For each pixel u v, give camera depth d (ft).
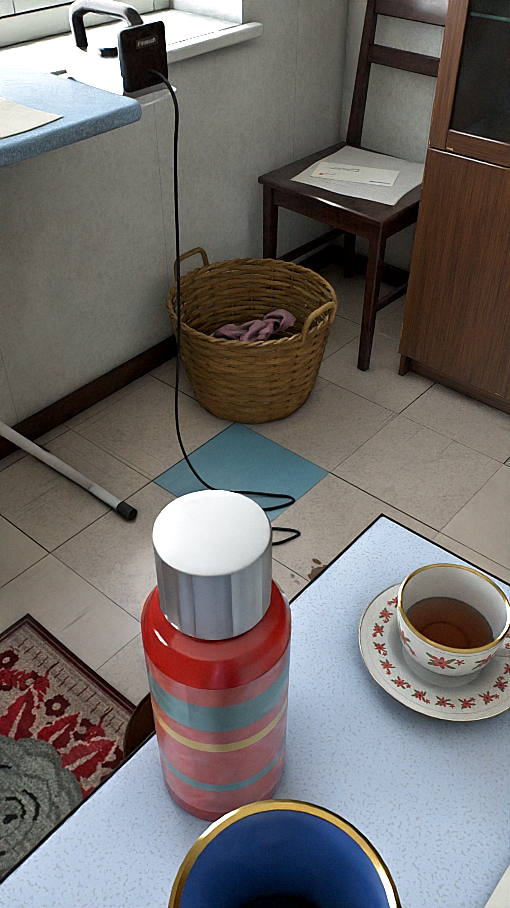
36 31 5.956
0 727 4.539
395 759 1.977
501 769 1.958
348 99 7.776
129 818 1.867
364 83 7.284
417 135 7.479
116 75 4.414
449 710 2.022
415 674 2.141
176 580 1.377
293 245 8.251
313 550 5.594
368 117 7.728
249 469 6.247
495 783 1.931
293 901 1.413
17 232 5.600
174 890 1.000
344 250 8.428
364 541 2.537
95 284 6.372
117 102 4.254
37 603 5.239
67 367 6.528
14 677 4.788
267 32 6.642
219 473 6.212
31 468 6.258
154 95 6.012
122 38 4.249
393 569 2.447
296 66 7.098
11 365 6.070
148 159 6.236
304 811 1.078
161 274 6.910
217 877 1.075
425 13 6.653
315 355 6.373
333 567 2.453
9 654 4.913
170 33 6.144
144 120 6.040
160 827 1.851
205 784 1.732
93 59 4.527
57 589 5.329
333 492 6.046
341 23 7.320
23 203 5.536
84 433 6.589
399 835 1.837
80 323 6.429
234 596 1.395
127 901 1.732
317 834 1.087
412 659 2.180
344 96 7.789
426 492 6.045
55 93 4.368
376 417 6.751
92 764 4.369
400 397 6.969
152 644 1.520
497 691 2.068
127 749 3.559
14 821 4.136
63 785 4.280
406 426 6.658
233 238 7.453
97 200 6.022
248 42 6.524
